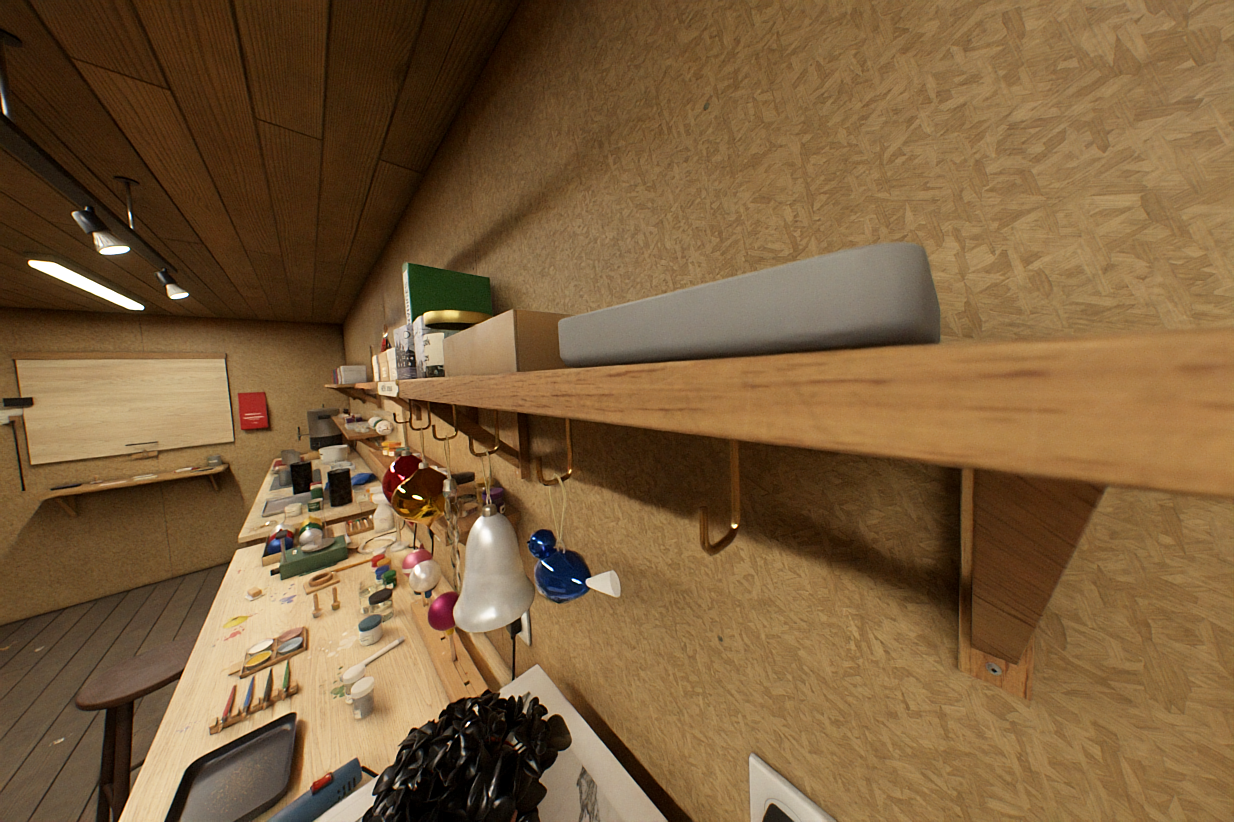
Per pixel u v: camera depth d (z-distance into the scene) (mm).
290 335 3337
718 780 398
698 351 99
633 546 477
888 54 240
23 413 2402
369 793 438
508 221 679
